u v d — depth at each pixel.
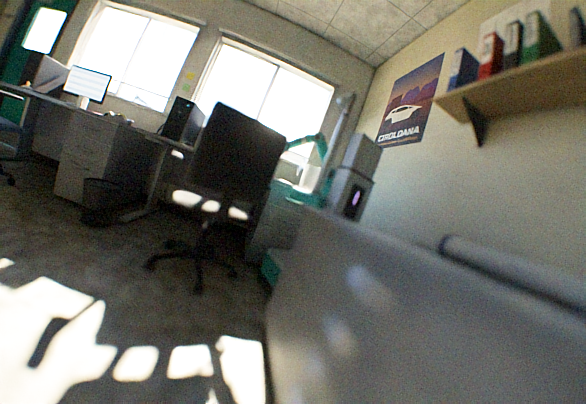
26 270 0.561
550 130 0.538
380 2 1.394
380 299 0.282
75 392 0.330
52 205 1.086
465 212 0.834
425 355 0.216
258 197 1.050
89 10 1.537
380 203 1.479
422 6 1.261
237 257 1.635
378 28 1.677
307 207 0.827
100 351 0.472
